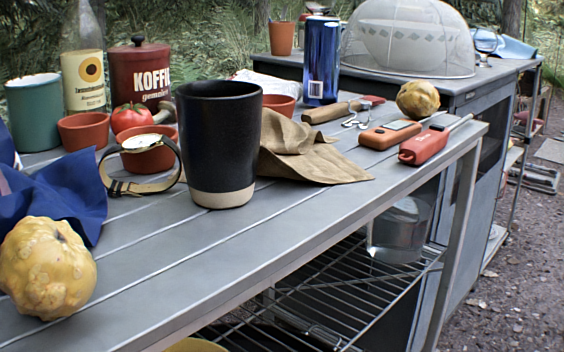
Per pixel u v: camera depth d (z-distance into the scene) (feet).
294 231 1.264
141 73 2.088
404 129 1.974
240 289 1.064
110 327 0.870
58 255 0.756
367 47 3.441
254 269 1.093
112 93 2.164
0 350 0.760
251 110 1.265
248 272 1.080
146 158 1.564
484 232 4.516
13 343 0.786
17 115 1.723
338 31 2.297
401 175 1.639
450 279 2.623
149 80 2.118
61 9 10.415
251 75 2.613
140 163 1.572
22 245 0.733
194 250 1.162
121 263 1.091
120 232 1.229
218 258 1.132
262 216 1.342
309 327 3.578
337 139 1.981
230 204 1.357
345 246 3.700
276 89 2.378
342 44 3.710
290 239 1.224
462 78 3.144
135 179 1.565
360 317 3.863
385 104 2.599
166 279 1.040
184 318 0.944
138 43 2.160
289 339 3.320
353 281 3.236
